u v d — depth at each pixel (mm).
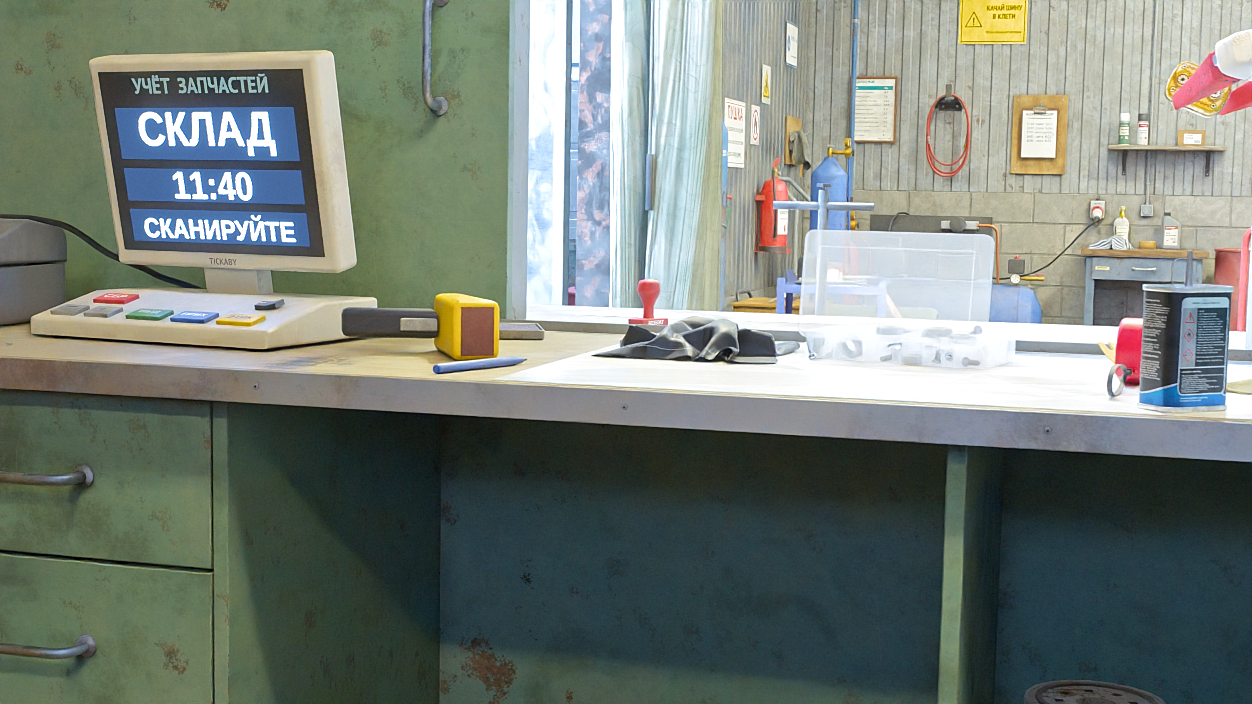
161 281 2311
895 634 2085
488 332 1755
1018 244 10713
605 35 7019
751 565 2130
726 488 2130
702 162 6526
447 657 2263
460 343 1748
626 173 6559
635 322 2204
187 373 1661
